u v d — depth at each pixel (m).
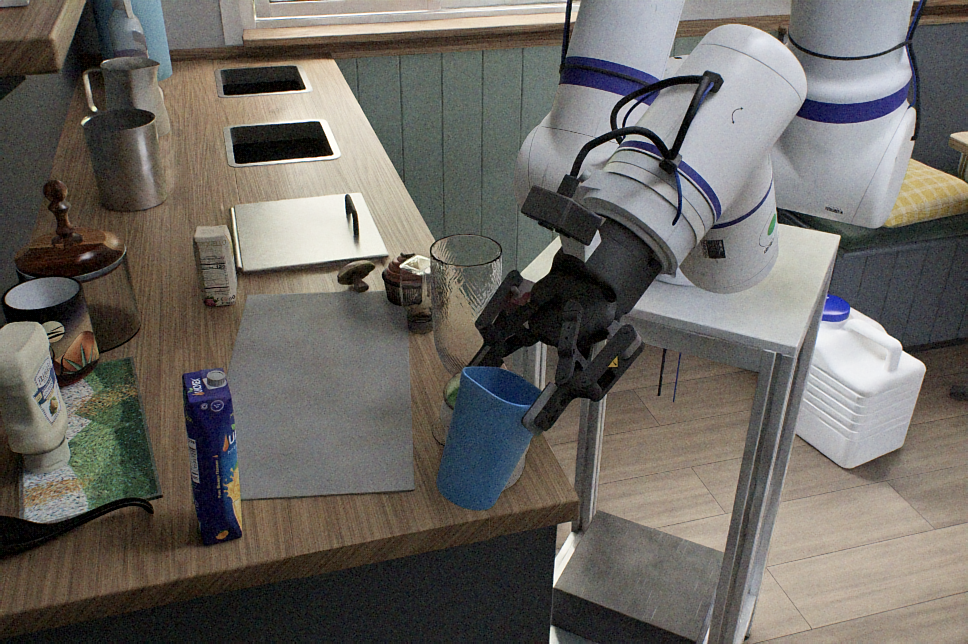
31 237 1.383
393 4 2.381
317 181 1.590
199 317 1.188
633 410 2.578
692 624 1.613
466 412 0.693
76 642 0.814
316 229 1.401
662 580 1.700
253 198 1.523
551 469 0.936
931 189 2.553
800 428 2.463
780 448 1.648
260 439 0.968
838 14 1.013
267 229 1.399
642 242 0.701
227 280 1.193
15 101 1.408
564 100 0.887
